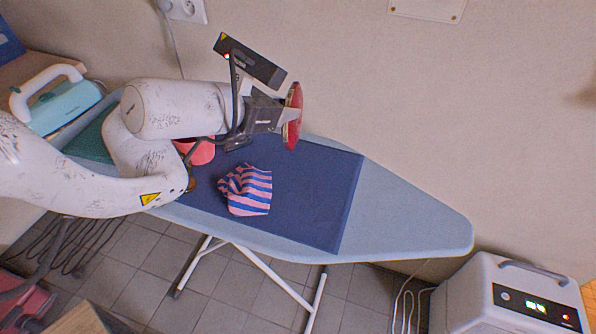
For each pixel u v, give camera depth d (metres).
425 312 1.378
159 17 0.895
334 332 1.321
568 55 0.619
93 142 0.816
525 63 0.655
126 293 1.420
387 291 1.438
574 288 0.965
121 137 0.376
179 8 0.837
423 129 0.862
